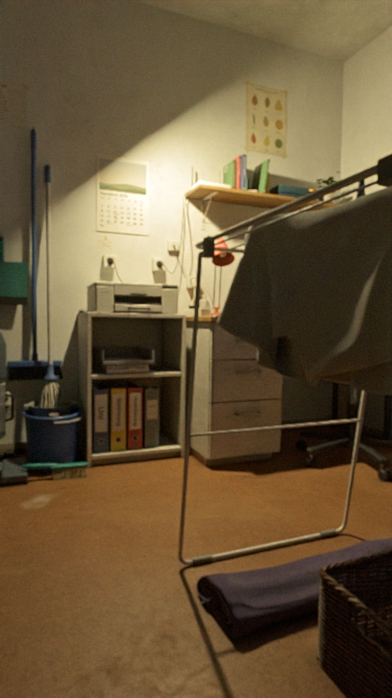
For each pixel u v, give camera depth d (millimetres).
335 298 791
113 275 2454
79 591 1134
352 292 752
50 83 2268
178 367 2304
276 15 2503
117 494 1782
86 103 2342
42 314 2325
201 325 2157
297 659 911
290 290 920
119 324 2462
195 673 871
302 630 999
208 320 2052
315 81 2874
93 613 1048
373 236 708
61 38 2273
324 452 2409
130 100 2429
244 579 1092
